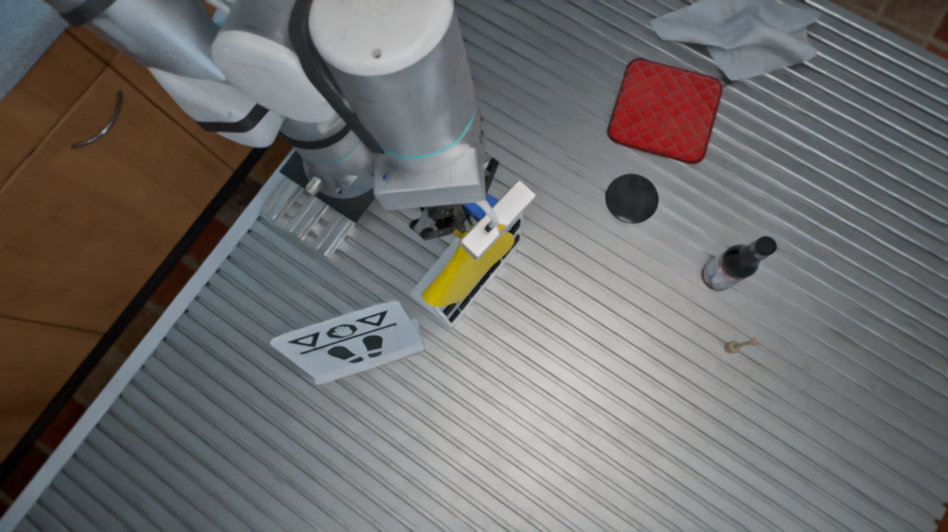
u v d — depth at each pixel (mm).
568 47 1138
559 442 974
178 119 1445
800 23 1105
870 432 953
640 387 987
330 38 370
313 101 440
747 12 1079
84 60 1148
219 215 1882
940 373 971
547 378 998
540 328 1030
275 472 996
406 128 430
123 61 1223
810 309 1002
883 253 1016
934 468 936
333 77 431
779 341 992
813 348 987
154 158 1449
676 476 953
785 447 965
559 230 1056
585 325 1015
